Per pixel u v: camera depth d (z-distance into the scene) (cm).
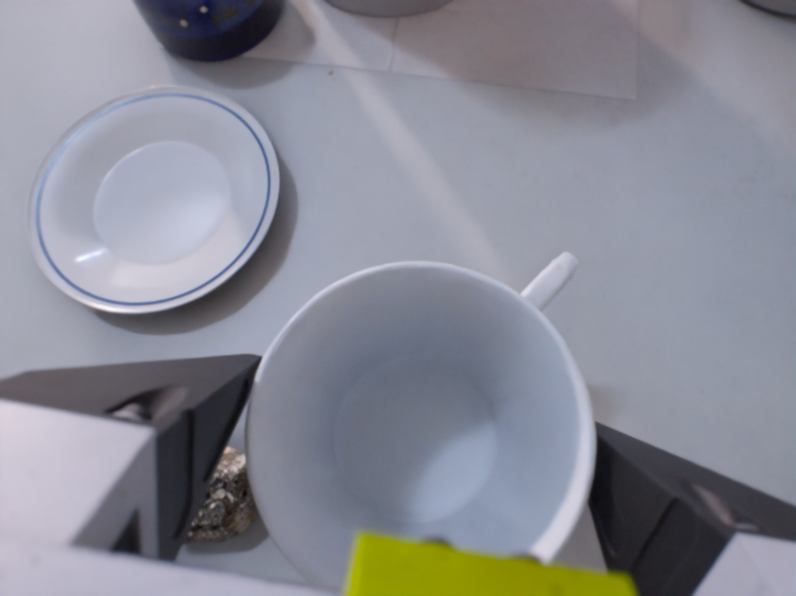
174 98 23.9
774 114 24.3
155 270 22.1
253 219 22.0
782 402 20.4
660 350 21.1
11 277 22.9
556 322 21.6
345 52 26.0
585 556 19.0
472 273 12.8
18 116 25.4
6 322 22.2
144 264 22.3
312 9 26.9
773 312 21.5
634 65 25.3
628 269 22.2
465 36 26.1
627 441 12.2
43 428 6.7
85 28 26.9
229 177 23.4
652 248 22.5
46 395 7.9
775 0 25.3
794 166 23.5
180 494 9.1
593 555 19.0
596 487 12.1
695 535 8.5
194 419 8.8
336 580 11.2
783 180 23.3
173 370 10.6
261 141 23.0
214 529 17.9
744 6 26.3
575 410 12.1
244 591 5.2
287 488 12.7
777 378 20.7
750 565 7.1
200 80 25.7
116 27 26.9
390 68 25.6
